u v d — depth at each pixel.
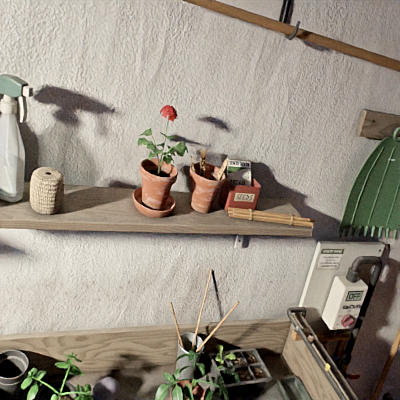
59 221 1.060
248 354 1.601
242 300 1.605
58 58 1.091
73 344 1.376
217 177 1.274
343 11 1.308
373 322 1.916
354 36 1.353
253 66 1.278
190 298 1.516
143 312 1.472
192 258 1.457
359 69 1.405
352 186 1.508
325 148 1.477
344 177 1.554
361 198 1.555
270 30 1.255
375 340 1.972
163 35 1.158
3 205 1.054
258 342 1.657
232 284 1.560
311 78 1.357
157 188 1.157
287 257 1.602
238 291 1.582
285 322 1.667
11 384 1.231
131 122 1.215
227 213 1.295
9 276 1.262
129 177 1.273
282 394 1.565
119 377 1.452
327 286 1.696
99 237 1.311
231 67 1.256
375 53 1.333
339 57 1.364
